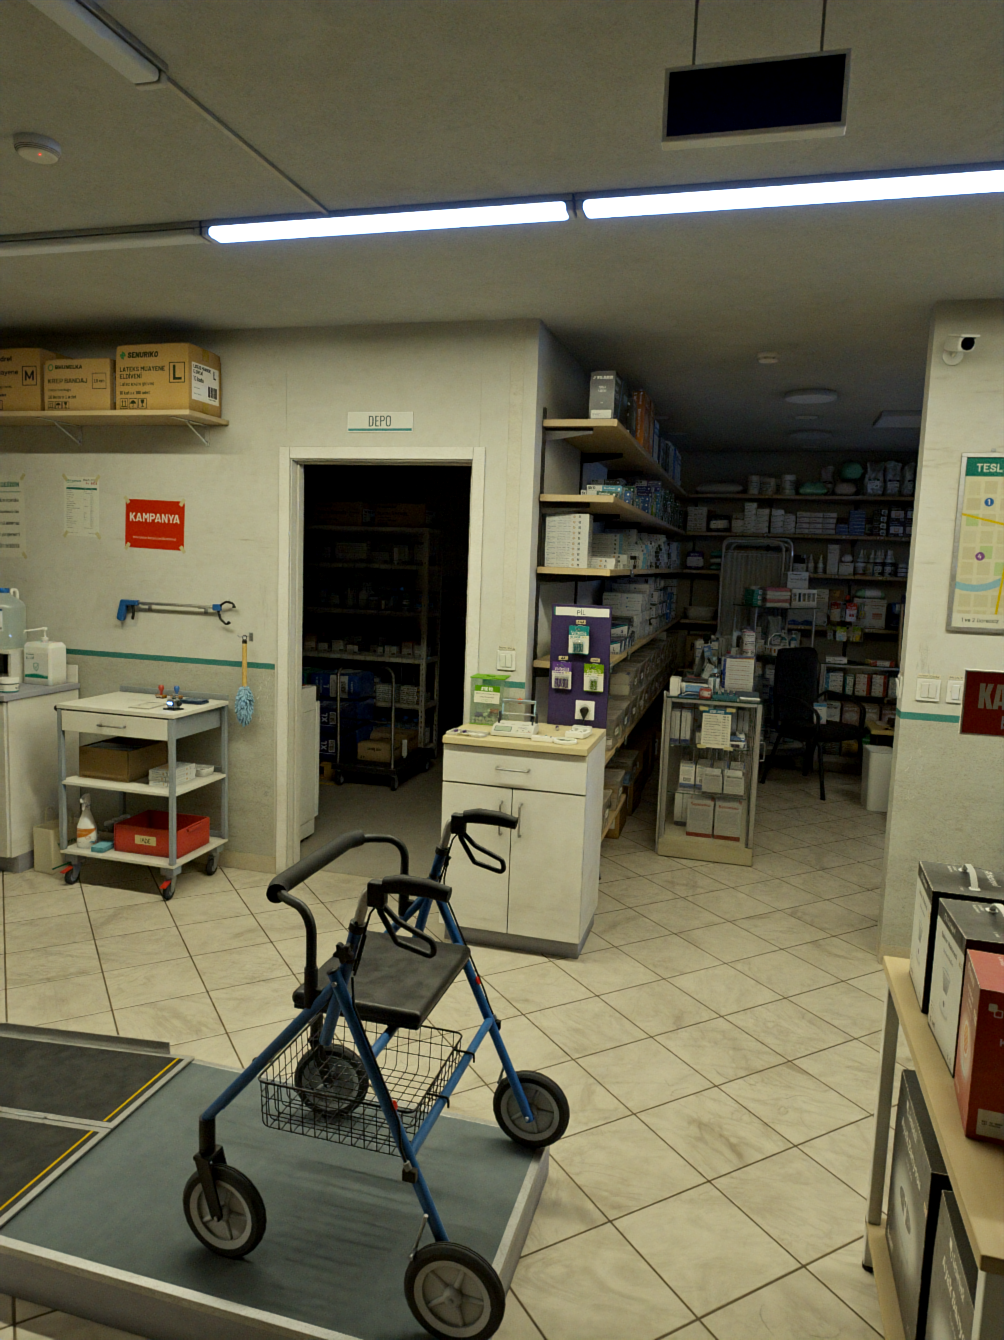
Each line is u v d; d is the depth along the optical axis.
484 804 3.605
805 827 5.596
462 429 3.976
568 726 3.907
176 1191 2.076
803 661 6.805
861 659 7.864
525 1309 1.925
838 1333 1.892
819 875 4.726
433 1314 1.704
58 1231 1.942
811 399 5.259
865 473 7.707
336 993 1.719
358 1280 1.841
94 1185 2.086
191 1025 3.017
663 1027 3.117
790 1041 3.054
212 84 2.000
